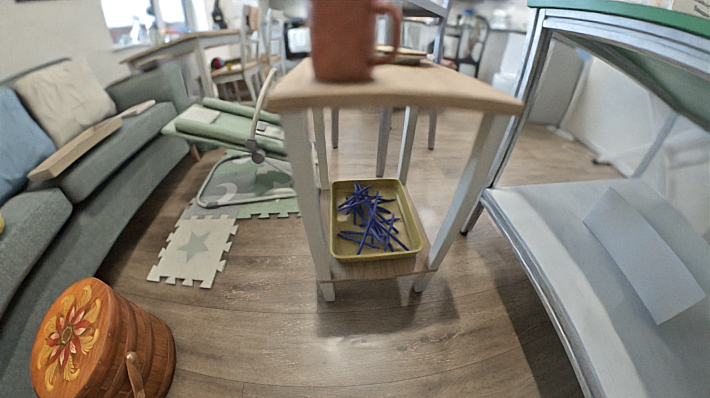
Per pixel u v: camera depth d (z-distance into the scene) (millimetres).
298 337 469
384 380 390
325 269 422
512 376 352
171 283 538
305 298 553
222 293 544
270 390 363
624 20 116
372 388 377
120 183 540
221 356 408
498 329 454
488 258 634
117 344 227
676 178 592
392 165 1057
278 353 434
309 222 321
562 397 272
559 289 307
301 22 2511
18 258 151
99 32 676
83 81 500
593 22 170
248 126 852
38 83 291
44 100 332
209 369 377
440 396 350
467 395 341
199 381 348
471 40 1916
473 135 1378
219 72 1147
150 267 577
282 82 230
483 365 389
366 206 592
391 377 395
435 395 353
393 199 642
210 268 595
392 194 672
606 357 181
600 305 257
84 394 125
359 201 588
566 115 1650
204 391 332
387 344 457
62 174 315
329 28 170
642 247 249
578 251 367
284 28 2540
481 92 214
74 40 520
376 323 501
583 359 205
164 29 1429
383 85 204
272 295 555
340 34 173
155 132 685
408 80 231
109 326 227
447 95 196
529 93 375
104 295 268
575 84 1428
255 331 471
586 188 561
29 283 177
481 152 263
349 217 598
